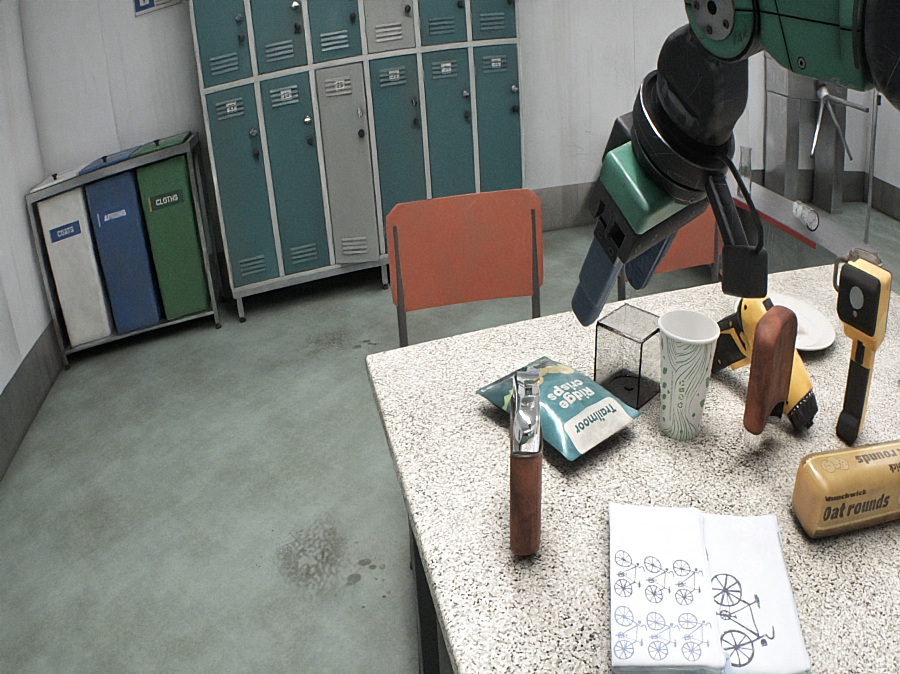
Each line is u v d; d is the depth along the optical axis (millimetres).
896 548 488
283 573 1818
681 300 1013
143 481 2299
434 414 822
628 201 285
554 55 3587
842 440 646
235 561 1883
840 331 865
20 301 2839
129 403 2843
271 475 2222
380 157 3218
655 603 503
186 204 3153
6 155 2726
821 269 1082
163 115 3304
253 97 2974
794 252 2304
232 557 1900
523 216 1380
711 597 493
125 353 3349
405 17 2960
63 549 2022
